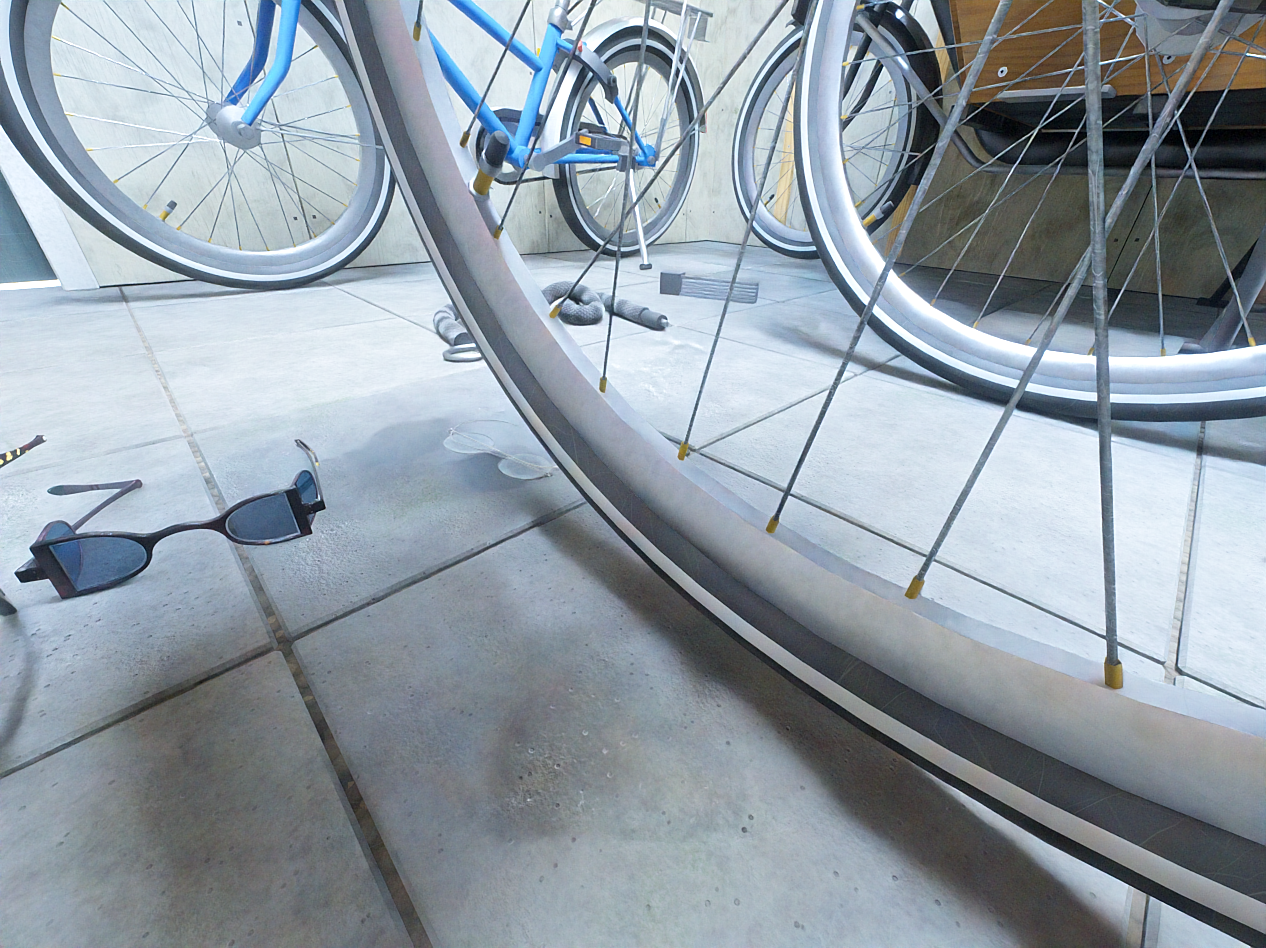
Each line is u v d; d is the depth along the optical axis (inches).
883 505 14.01
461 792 7.21
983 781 5.70
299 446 15.18
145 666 8.88
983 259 53.32
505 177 46.18
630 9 54.72
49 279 35.11
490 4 45.52
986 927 6.05
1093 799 5.04
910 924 6.05
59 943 5.69
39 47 24.84
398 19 9.75
